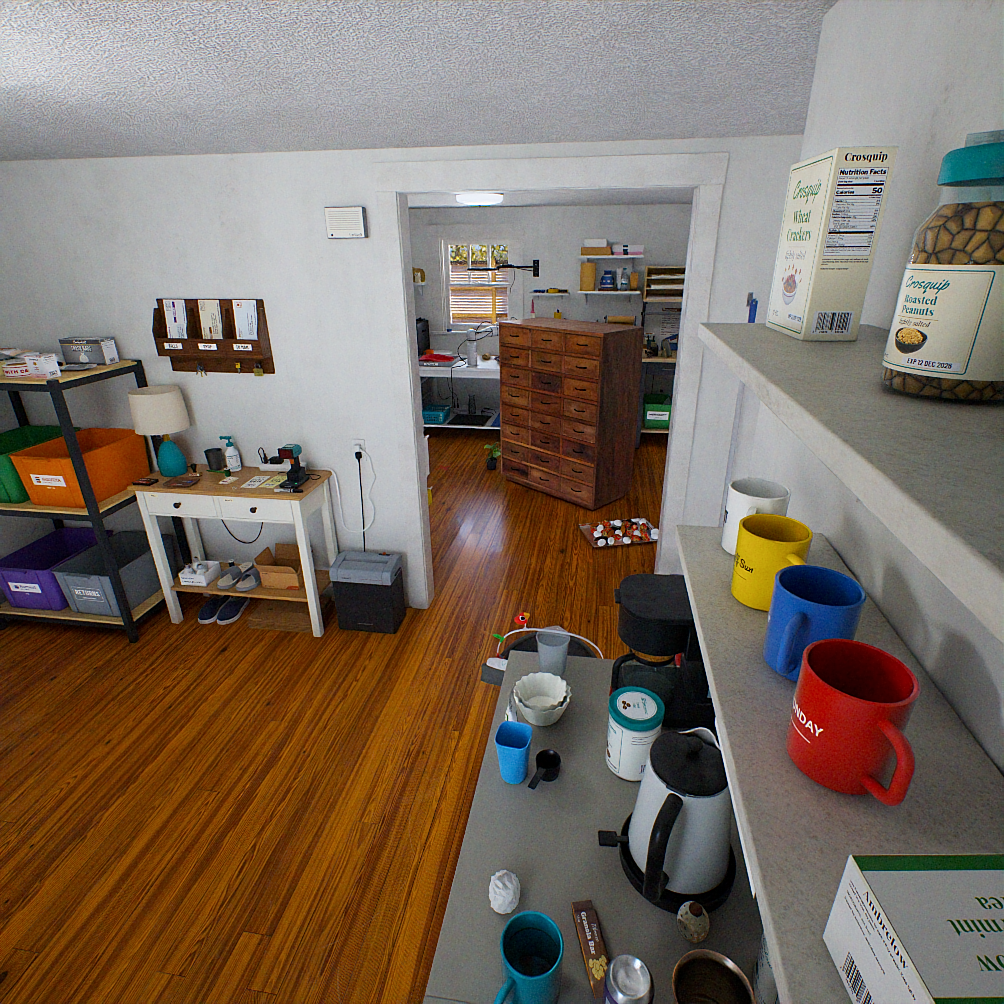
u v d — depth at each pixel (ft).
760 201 7.343
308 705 8.335
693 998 2.520
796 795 1.546
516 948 2.639
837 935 1.168
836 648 1.654
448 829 6.540
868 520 2.500
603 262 19.087
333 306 8.694
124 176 8.423
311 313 8.787
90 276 9.096
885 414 1.188
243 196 8.278
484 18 3.399
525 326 14.145
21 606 9.927
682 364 8.200
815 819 1.480
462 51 3.964
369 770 7.288
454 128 6.497
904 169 2.358
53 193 8.677
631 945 2.744
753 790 1.561
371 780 7.150
